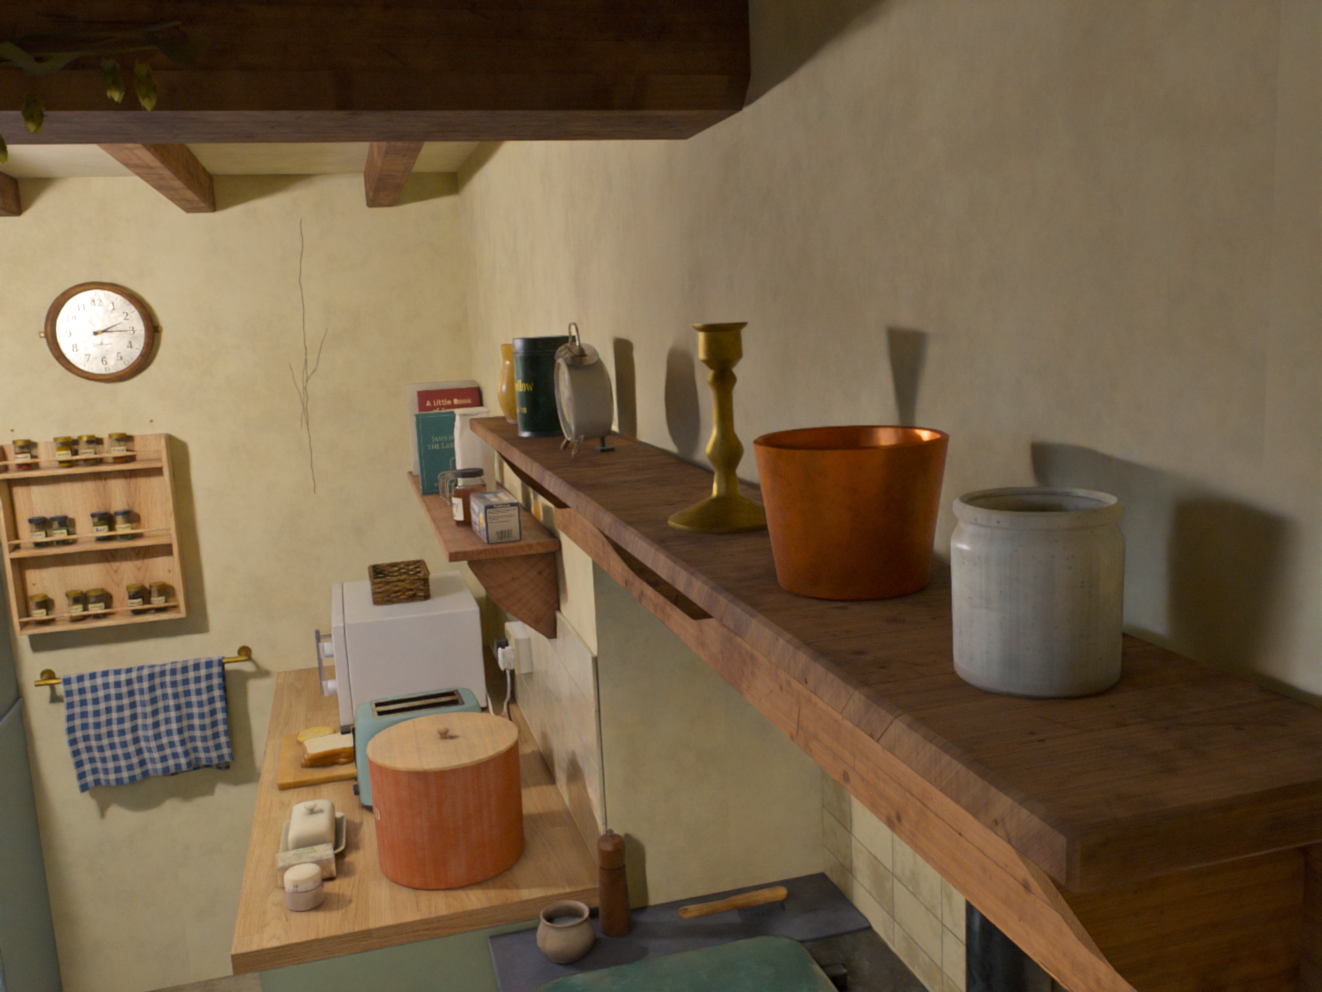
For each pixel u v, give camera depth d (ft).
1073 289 1.931
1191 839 1.164
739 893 6.570
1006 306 2.127
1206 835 1.169
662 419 4.495
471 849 6.447
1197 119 1.624
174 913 10.779
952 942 5.304
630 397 4.961
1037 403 2.061
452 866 6.427
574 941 5.887
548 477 3.879
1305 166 1.453
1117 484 1.866
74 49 2.741
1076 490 1.611
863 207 2.654
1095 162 1.846
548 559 7.153
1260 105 1.514
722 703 6.444
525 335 7.554
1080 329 1.922
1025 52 2.000
